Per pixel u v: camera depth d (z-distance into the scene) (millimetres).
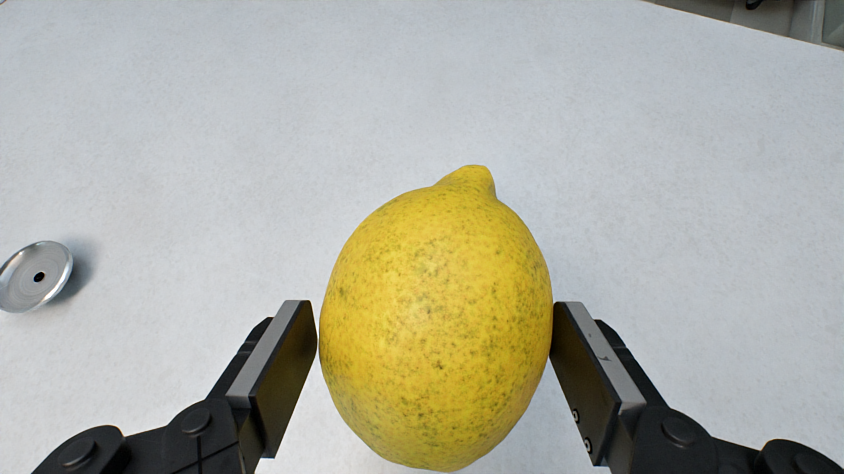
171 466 61
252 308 319
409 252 90
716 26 430
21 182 389
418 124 393
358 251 100
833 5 1264
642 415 68
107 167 391
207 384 295
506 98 402
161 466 61
